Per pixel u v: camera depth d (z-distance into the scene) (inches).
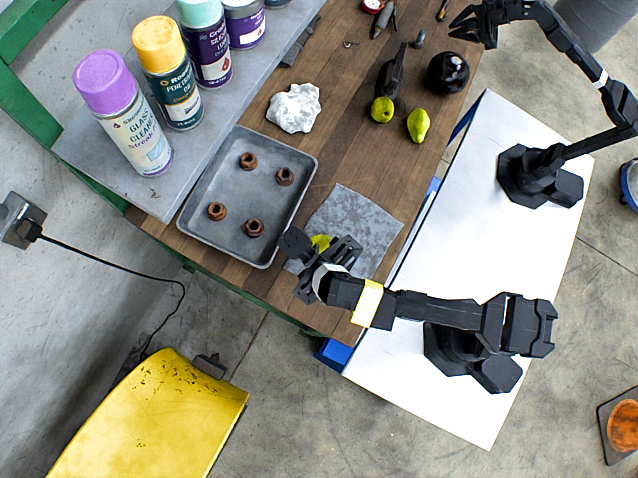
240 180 39.85
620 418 64.28
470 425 36.43
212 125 25.17
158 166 22.87
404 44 42.36
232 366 66.79
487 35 30.59
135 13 27.88
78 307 41.27
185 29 20.57
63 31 22.23
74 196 32.18
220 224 38.31
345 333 36.16
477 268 41.76
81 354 46.88
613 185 84.67
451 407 36.95
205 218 38.38
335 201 40.03
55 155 25.36
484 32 30.89
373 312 24.23
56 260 33.52
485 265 41.93
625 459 64.28
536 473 63.24
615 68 97.57
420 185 41.36
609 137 32.32
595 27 86.98
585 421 66.86
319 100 43.60
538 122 48.59
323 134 42.31
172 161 24.20
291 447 63.06
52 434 47.14
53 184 28.73
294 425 64.35
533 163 42.80
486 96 49.03
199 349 67.22
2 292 27.55
